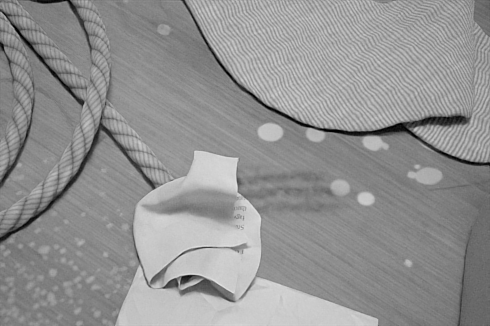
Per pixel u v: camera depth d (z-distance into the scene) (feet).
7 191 1.333
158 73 1.491
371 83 1.494
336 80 1.506
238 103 1.480
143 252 1.280
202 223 1.305
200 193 1.261
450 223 1.410
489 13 1.676
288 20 1.570
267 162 1.425
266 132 1.454
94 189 1.355
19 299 1.244
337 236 1.369
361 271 1.342
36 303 1.245
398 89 1.481
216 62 1.521
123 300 1.265
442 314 1.322
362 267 1.346
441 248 1.383
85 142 1.343
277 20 1.567
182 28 1.551
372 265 1.350
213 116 1.459
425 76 1.484
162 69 1.497
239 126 1.456
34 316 1.234
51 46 1.448
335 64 1.526
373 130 1.463
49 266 1.277
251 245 1.326
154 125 1.434
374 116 1.468
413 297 1.330
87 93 1.375
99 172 1.373
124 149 1.401
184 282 1.268
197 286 1.287
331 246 1.358
